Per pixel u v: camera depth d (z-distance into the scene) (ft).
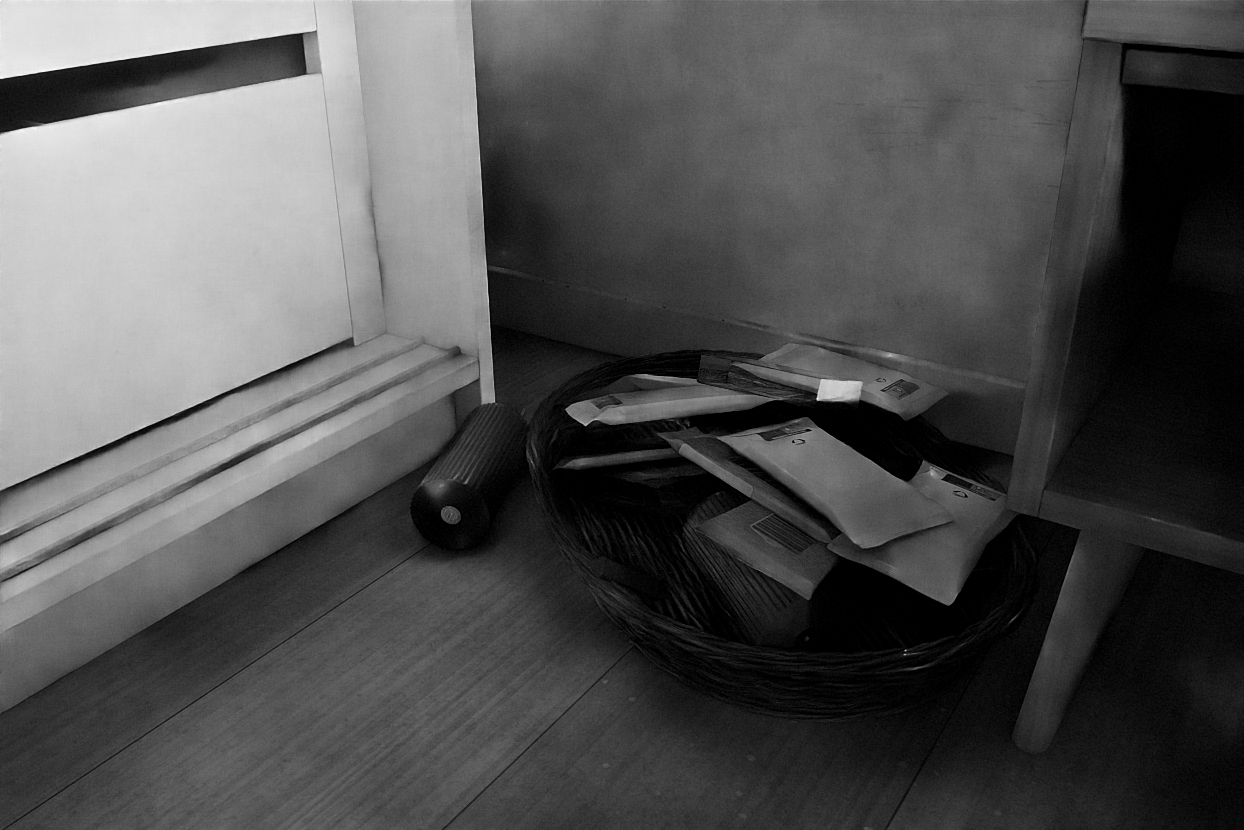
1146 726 2.015
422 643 2.266
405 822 1.828
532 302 3.756
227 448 2.439
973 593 2.329
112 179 2.245
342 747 1.990
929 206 2.886
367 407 2.627
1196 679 2.133
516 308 3.808
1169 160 2.037
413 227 2.847
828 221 3.066
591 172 3.459
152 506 2.209
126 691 2.129
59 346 2.236
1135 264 1.965
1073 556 1.819
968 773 1.917
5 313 2.122
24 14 2.008
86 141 2.176
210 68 3.064
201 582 2.411
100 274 2.276
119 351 2.359
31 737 2.010
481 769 1.939
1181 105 2.003
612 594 2.086
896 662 1.903
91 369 2.312
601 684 2.146
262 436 2.492
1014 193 2.748
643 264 3.481
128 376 2.393
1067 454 1.772
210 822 1.826
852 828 1.808
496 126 3.603
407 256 2.901
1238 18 1.245
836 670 1.887
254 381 2.772
